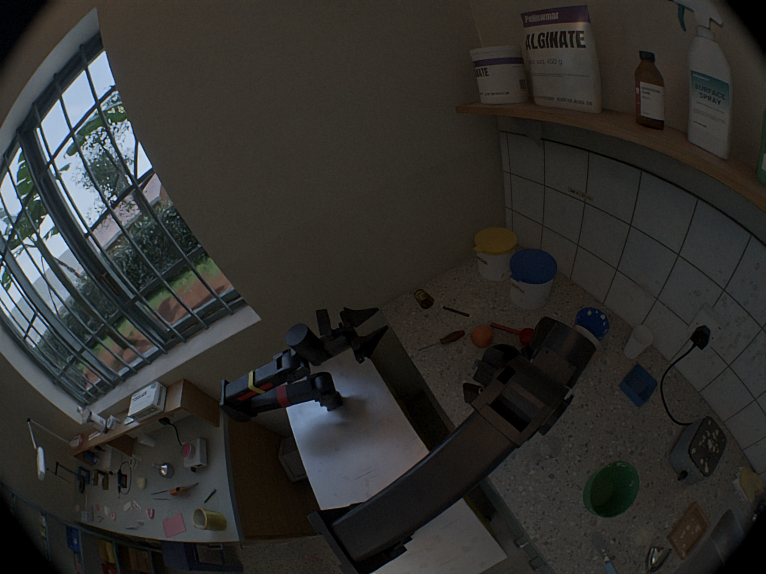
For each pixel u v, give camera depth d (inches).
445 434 50.37
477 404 7.56
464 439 7.16
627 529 7.16
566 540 9.57
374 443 24.34
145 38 8.05
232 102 16.53
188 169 17.98
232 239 23.67
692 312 12.15
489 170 31.35
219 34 11.88
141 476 23.84
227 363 31.70
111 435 22.61
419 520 5.83
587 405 17.85
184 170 17.83
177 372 28.72
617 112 12.19
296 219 25.56
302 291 30.62
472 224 35.44
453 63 21.33
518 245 37.87
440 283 36.08
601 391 18.09
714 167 4.30
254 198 22.51
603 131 10.37
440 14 17.13
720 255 8.05
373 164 25.48
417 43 18.91
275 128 19.66
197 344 30.50
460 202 32.51
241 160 19.97
